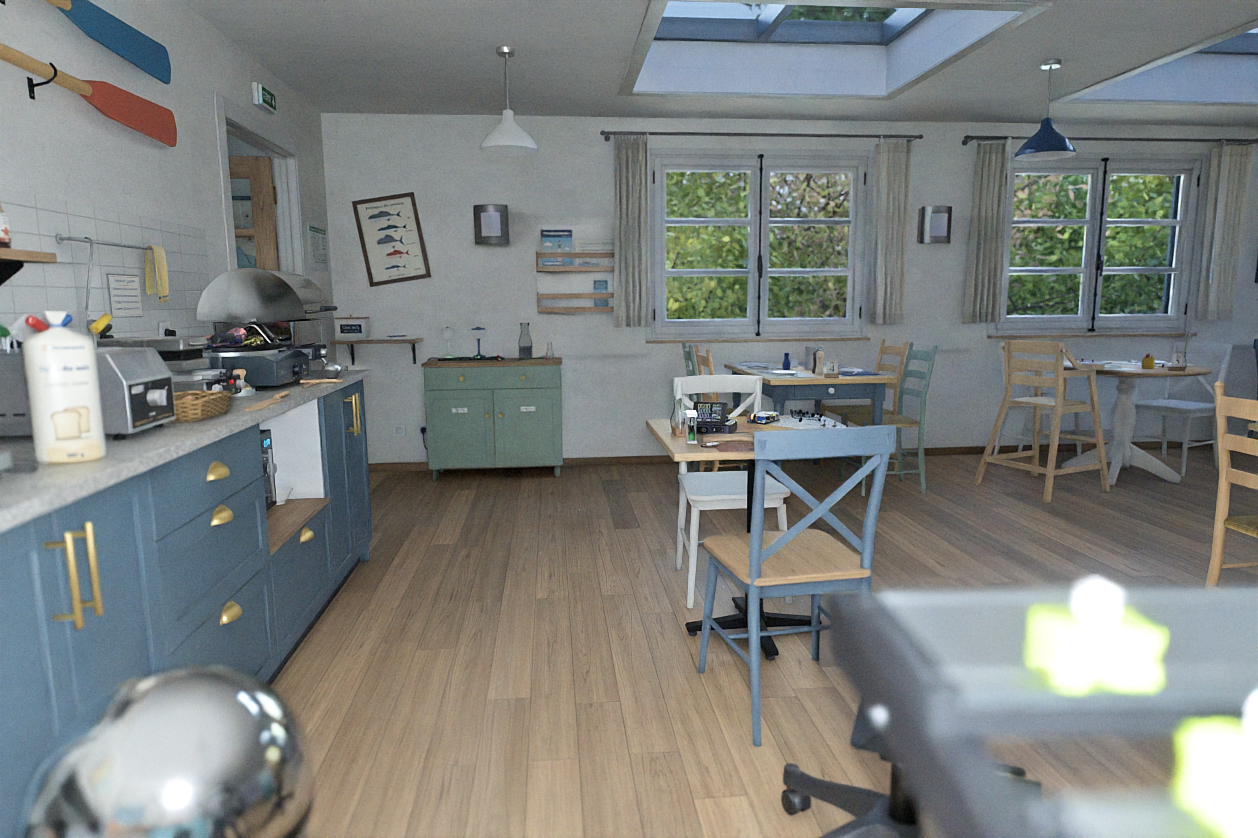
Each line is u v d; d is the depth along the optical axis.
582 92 4.778
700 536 4.030
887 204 5.588
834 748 2.123
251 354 2.763
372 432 5.588
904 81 4.637
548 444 5.317
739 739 2.171
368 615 3.051
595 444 5.765
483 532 4.132
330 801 1.916
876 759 2.071
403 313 5.486
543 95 4.840
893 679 0.563
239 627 2.136
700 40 4.728
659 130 5.476
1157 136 5.846
